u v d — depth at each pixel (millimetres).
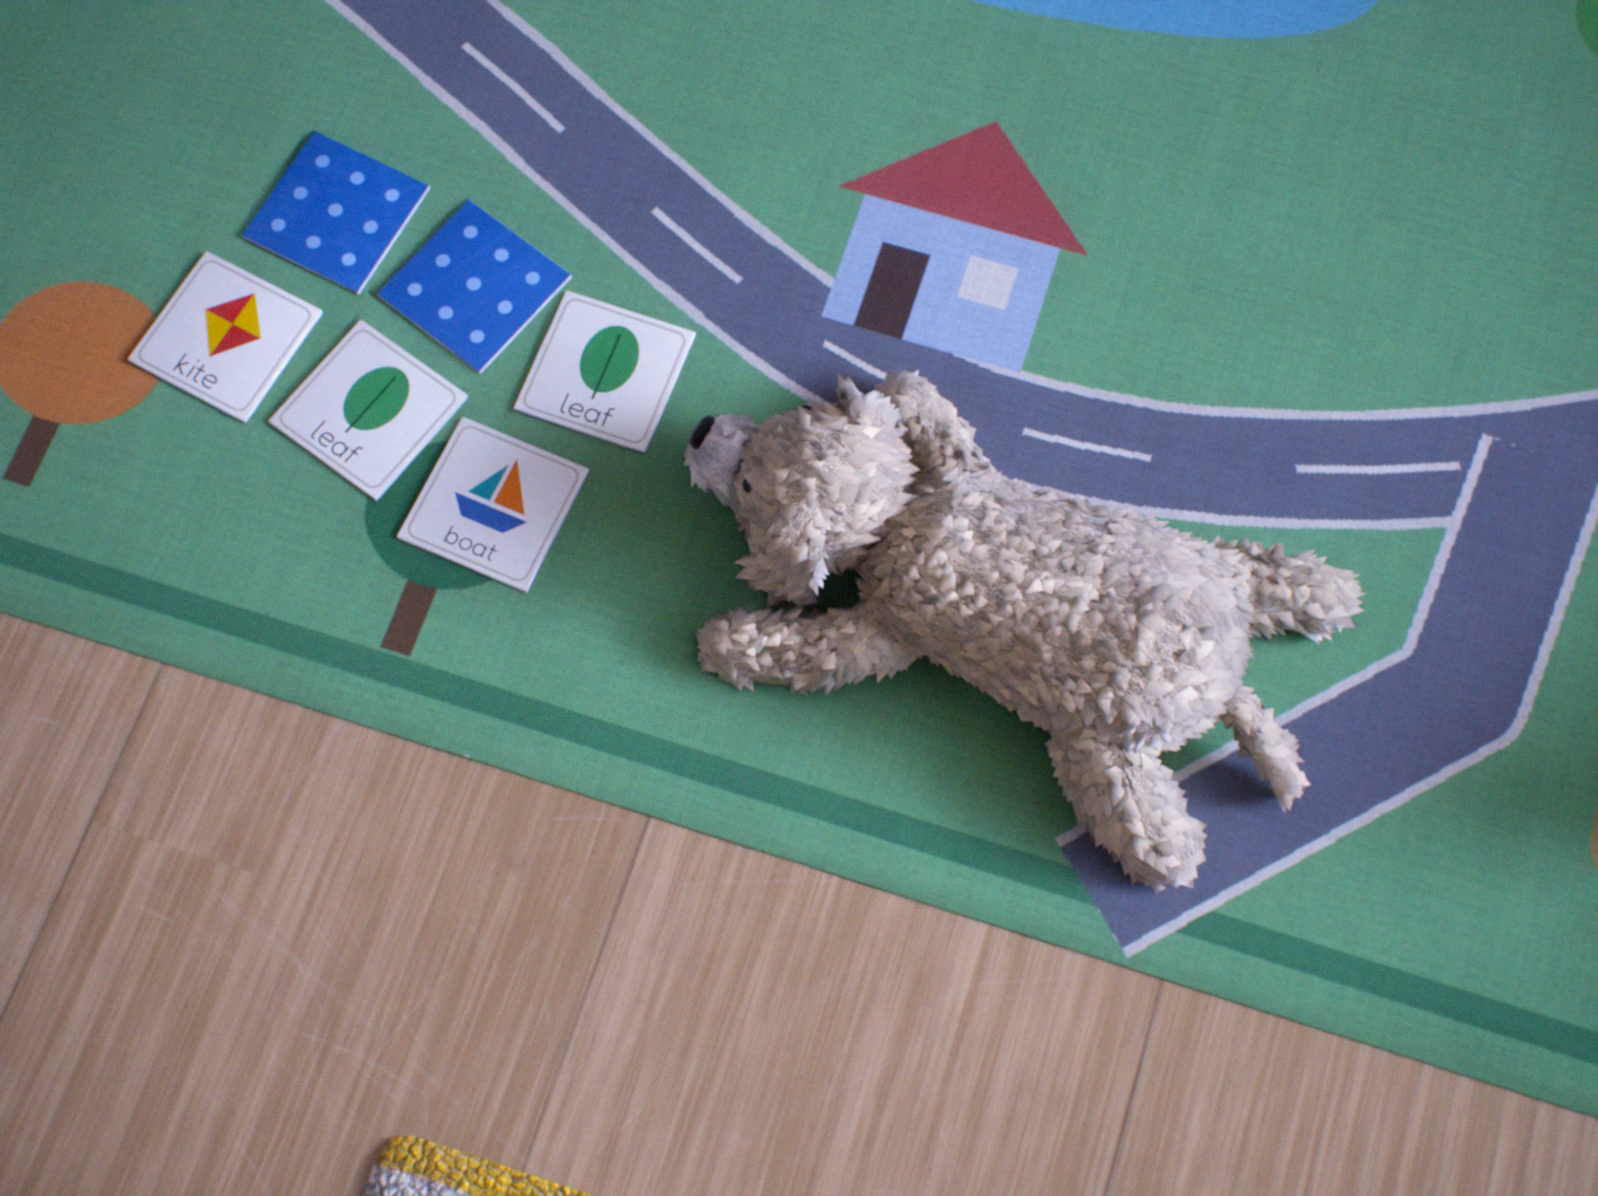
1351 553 843
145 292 887
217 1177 770
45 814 816
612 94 917
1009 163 904
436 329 877
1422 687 824
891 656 803
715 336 878
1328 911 795
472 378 872
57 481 858
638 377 869
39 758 824
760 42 925
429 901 804
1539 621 832
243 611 839
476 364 872
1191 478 854
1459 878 799
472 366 872
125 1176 771
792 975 793
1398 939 791
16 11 933
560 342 875
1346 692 823
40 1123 778
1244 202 896
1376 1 929
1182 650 756
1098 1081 779
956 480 790
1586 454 856
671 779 815
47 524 852
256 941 799
